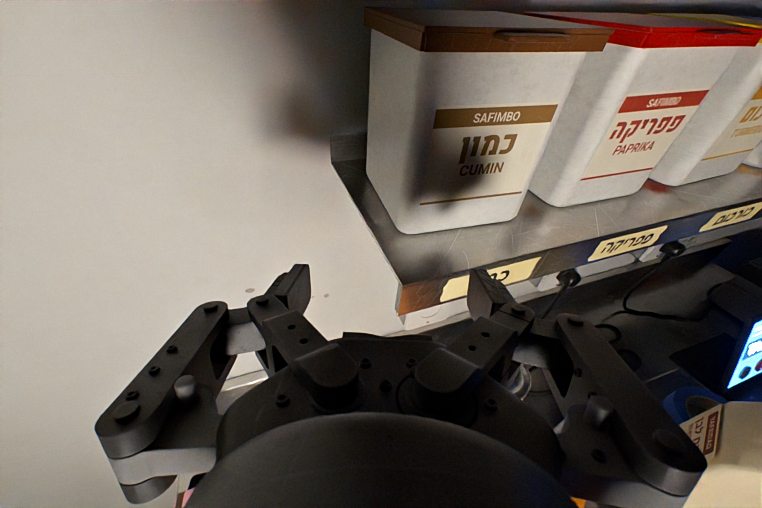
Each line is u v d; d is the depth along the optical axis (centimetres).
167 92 26.0
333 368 7.9
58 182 27.5
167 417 8.0
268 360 11.1
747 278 77.2
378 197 29.6
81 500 63.8
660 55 21.7
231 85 27.2
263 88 28.2
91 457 55.5
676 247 67.6
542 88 19.8
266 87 28.2
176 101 26.6
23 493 55.4
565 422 8.5
